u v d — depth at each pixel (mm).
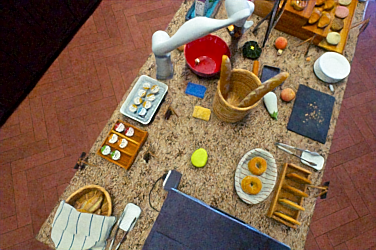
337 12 1532
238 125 1314
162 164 1224
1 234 1889
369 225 2021
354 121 2345
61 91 2330
